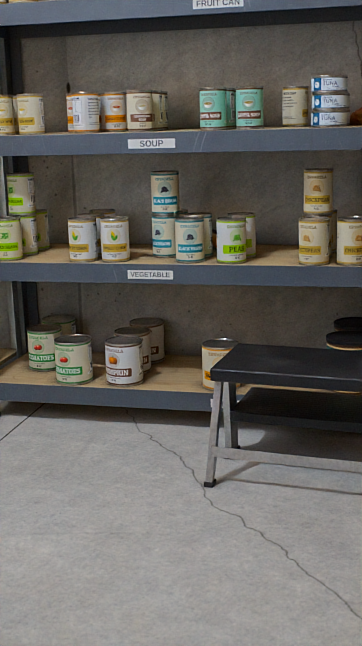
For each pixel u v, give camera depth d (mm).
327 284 2127
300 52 2355
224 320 2587
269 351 2047
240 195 2487
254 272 2163
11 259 2332
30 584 1569
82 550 1687
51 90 2545
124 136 2160
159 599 1508
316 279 2131
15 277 2322
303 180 2435
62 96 2542
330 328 2517
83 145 2190
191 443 2221
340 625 1417
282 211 2469
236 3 2021
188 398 2286
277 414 2016
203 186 2506
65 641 1395
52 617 1463
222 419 2390
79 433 2315
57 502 1902
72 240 2268
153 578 1578
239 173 2473
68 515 1838
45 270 2296
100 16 2103
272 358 1988
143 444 2224
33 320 2727
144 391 2311
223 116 2111
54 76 2533
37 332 2477
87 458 2143
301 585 1540
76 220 2246
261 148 2087
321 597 1500
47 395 2383
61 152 2208
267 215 2482
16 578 1591
